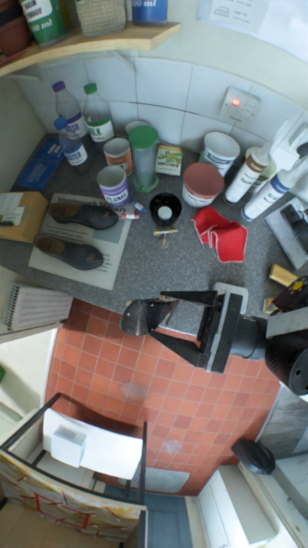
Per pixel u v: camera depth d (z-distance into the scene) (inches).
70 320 53.32
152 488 43.54
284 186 12.13
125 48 5.19
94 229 19.73
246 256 19.48
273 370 6.20
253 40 5.32
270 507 18.70
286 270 17.89
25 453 33.18
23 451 32.22
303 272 19.30
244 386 50.53
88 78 12.44
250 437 47.30
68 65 10.36
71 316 53.49
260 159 11.95
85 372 51.11
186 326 18.47
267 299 17.71
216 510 27.49
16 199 17.41
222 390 50.49
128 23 5.42
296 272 19.29
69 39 4.97
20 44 4.72
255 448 38.28
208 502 33.41
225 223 18.97
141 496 19.83
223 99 12.43
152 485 43.87
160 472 45.17
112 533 13.97
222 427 48.38
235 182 16.46
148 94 14.19
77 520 14.55
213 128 16.69
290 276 17.78
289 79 7.25
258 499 24.82
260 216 20.19
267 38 4.52
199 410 49.53
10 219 17.08
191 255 19.44
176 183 20.61
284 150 15.16
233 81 10.00
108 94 14.75
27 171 20.58
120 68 11.09
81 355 51.85
